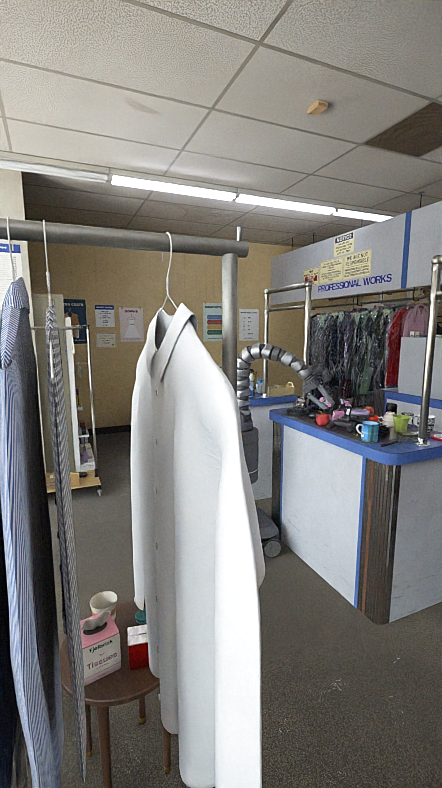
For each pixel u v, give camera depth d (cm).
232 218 479.6
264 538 249.4
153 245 58.7
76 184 365.8
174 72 208.3
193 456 51.3
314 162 321.2
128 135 275.0
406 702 154.6
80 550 263.4
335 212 431.7
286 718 148.5
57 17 171.5
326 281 507.9
